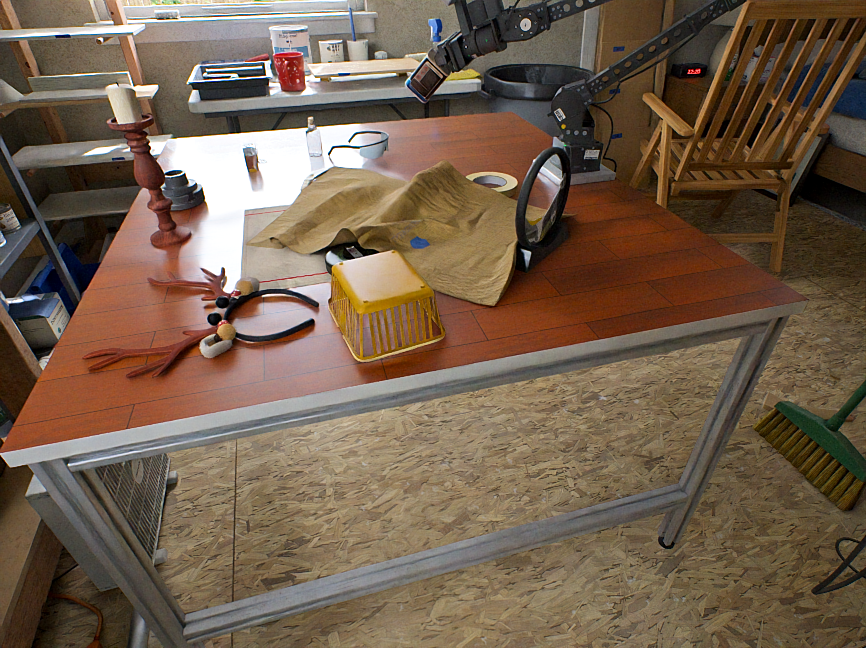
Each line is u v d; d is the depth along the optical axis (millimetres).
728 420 978
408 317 697
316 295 838
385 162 1373
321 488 1398
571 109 1172
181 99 2472
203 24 2297
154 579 826
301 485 1407
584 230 1026
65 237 2562
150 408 631
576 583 1181
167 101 2460
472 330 756
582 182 1230
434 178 1091
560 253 948
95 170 2455
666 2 2746
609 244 975
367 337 745
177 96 2460
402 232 968
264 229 1036
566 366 765
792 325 1987
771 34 1744
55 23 2180
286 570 1212
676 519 1174
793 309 818
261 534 1289
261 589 1177
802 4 1672
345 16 2440
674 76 2984
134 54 2194
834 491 1332
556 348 723
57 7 2153
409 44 2632
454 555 1012
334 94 2070
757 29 1730
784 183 2198
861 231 2646
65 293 2037
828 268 2341
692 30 1053
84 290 2214
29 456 589
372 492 1386
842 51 1791
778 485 1393
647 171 3067
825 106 1949
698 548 1248
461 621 1116
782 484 1395
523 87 2399
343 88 2124
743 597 1152
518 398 1674
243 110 2032
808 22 3179
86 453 620
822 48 1786
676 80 2918
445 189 1106
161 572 1211
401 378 675
